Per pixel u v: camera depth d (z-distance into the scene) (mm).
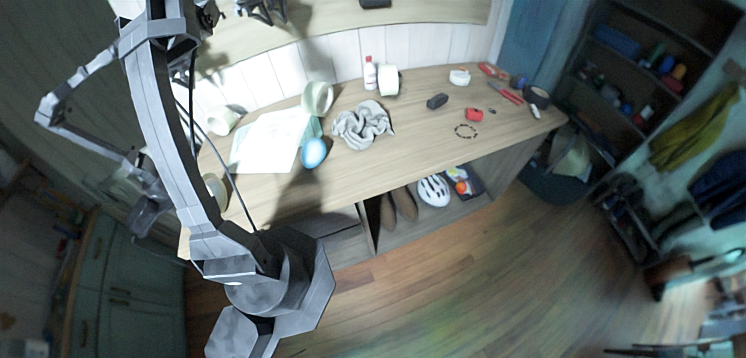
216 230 165
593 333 650
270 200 405
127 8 167
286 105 630
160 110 108
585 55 921
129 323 425
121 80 619
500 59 1469
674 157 491
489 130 504
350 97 623
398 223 1144
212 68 450
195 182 148
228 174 312
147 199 361
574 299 823
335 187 416
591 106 1127
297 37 506
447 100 567
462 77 635
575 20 688
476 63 804
